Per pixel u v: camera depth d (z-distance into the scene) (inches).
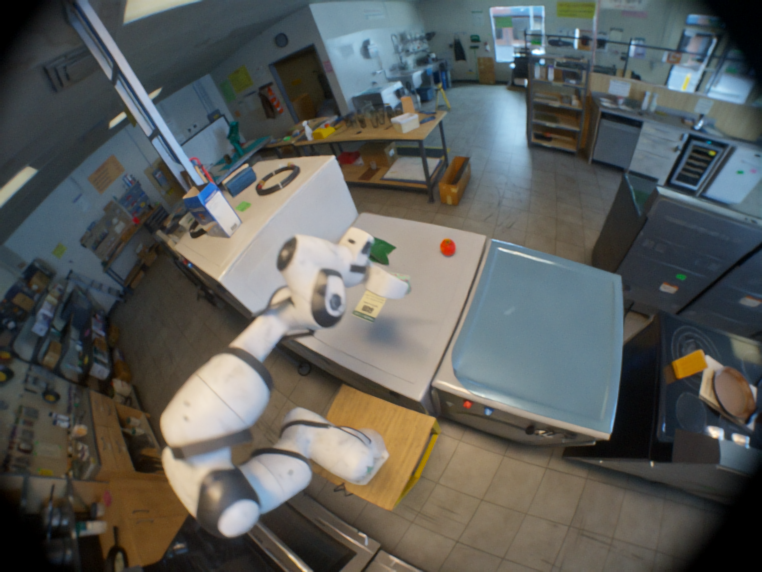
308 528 36.75
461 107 183.60
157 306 130.33
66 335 68.46
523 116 152.80
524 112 157.62
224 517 7.39
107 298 150.38
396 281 22.22
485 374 29.92
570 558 24.95
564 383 25.17
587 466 37.45
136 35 35.01
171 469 8.92
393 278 22.04
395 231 49.99
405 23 174.51
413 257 44.88
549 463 42.40
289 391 76.02
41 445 29.70
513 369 28.99
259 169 53.75
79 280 124.03
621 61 118.33
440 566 33.63
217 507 7.49
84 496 26.99
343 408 35.35
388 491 25.99
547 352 28.54
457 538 37.69
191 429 9.04
